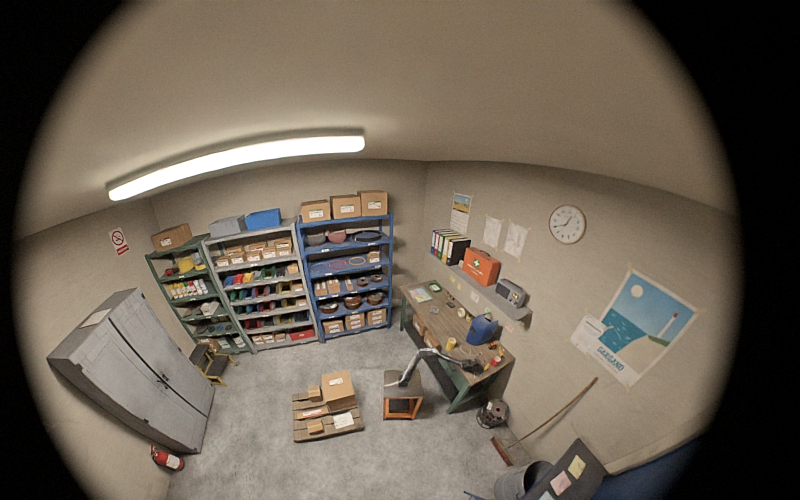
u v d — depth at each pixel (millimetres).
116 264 1013
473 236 2055
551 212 1087
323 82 269
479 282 1842
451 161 2123
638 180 435
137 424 695
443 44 154
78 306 535
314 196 2388
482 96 295
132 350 858
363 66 223
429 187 2726
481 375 1489
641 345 520
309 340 2856
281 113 401
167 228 1714
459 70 213
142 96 110
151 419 790
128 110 115
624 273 652
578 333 978
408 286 2845
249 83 212
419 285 2863
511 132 511
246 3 63
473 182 1871
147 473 577
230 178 1898
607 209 707
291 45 146
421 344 2717
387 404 1948
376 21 120
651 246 475
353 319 3009
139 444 680
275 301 2601
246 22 86
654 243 456
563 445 915
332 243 2417
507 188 1474
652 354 443
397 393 1559
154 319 1221
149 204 1510
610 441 547
